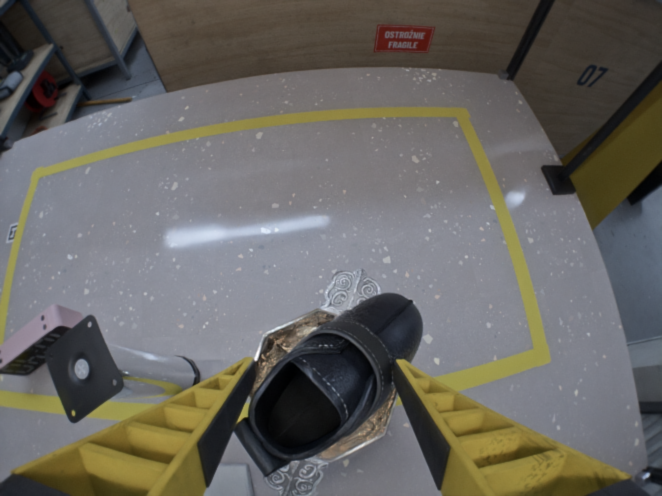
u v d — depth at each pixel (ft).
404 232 1.448
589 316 1.302
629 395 1.125
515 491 0.188
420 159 1.618
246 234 1.420
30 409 1.006
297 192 1.512
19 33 3.675
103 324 1.218
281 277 1.348
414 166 1.598
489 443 0.239
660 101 1.404
